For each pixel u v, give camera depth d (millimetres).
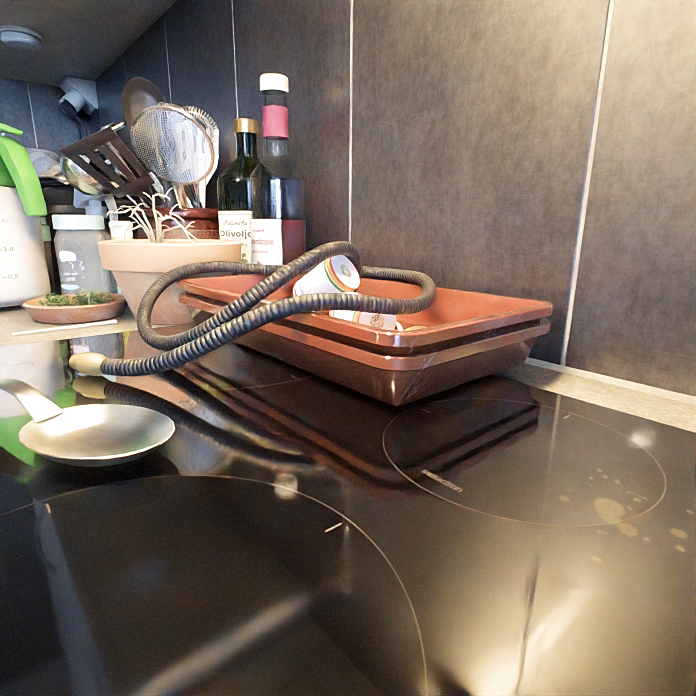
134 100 660
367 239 589
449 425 286
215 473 228
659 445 263
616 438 271
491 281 460
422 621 144
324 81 604
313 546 177
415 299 392
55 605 148
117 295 677
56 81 1413
